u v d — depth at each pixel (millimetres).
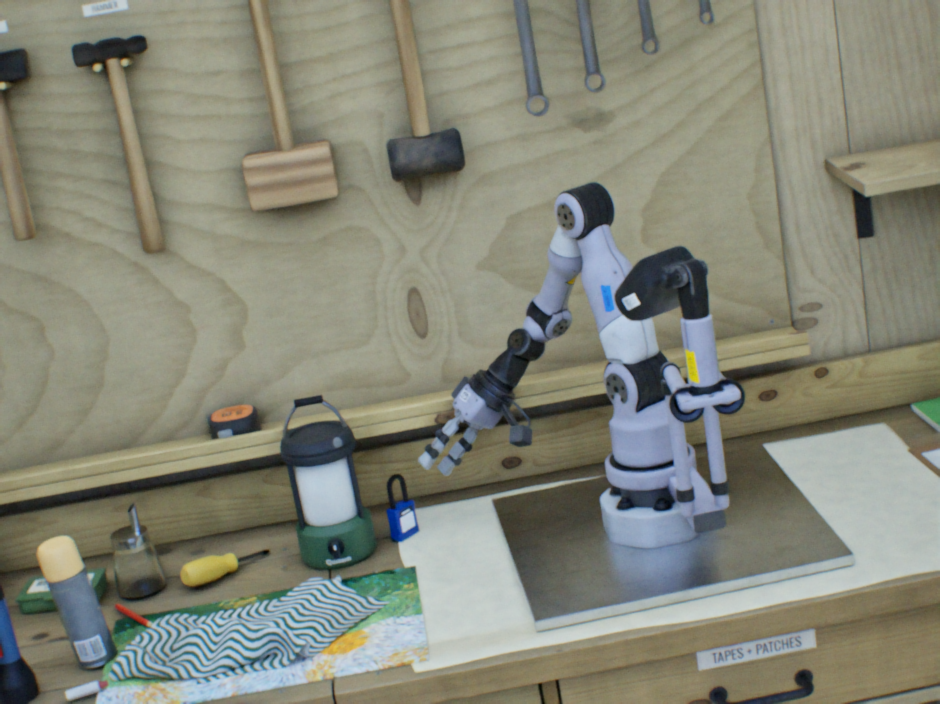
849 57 2422
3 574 2500
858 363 2535
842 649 2076
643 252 2462
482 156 2400
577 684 2054
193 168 2366
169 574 2404
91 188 2360
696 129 2417
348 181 2392
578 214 2142
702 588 2061
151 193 2339
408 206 2411
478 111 2381
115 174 2358
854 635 2072
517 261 2449
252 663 2082
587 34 2321
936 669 2097
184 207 2381
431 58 2354
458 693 2003
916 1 2407
